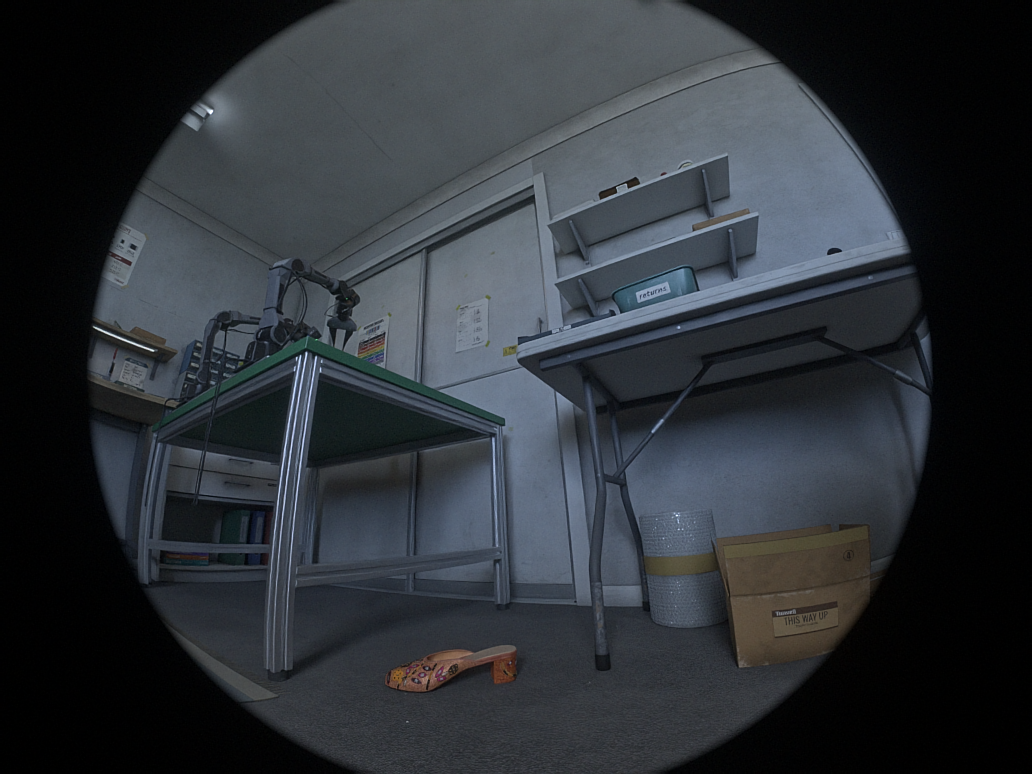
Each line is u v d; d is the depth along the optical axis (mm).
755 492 1106
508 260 2044
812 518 1002
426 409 1149
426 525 1764
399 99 1820
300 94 1714
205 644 712
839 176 1226
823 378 1098
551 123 2008
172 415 1280
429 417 1370
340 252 2876
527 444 1631
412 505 1788
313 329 1700
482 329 1977
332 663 717
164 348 1888
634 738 400
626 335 851
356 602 1423
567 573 1375
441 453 1855
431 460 1873
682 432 1276
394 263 2520
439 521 1734
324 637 912
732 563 622
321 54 1534
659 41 1561
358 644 865
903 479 888
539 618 1107
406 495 1834
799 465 1064
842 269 627
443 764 364
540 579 1417
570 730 442
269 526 2058
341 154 2096
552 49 1621
